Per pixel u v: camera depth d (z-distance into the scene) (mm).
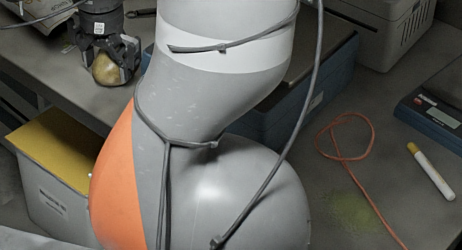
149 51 1551
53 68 1693
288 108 1460
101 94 1629
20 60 1714
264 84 870
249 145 969
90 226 2031
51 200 2103
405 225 1352
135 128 923
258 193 905
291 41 882
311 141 1516
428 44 1733
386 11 1592
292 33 880
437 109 1528
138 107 921
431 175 1422
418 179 1433
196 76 862
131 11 1771
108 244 981
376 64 1653
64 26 1787
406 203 1390
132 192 931
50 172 2022
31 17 1781
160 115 897
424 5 1688
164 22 876
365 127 1541
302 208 950
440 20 1794
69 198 2032
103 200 962
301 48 1529
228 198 914
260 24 840
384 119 1556
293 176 968
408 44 1696
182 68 868
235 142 968
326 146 1505
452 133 1476
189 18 846
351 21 1650
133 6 1857
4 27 1330
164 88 890
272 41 852
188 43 855
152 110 905
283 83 1462
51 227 2174
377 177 1440
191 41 852
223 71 852
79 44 1614
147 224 929
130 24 1805
